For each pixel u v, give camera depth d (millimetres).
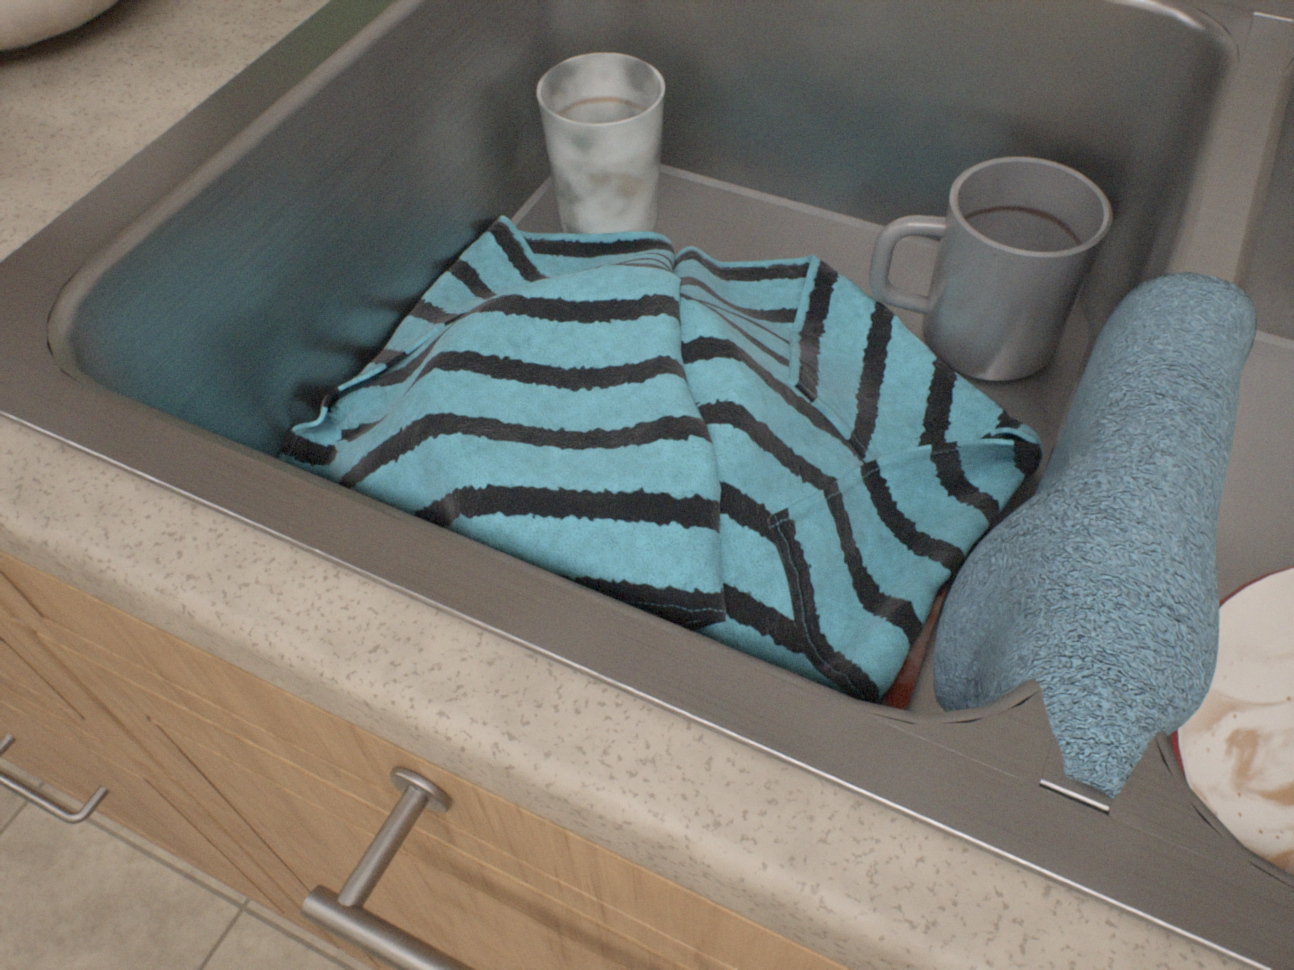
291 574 329
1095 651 296
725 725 291
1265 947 253
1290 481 558
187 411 486
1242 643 446
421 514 501
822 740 287
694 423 475
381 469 507
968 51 575
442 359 516
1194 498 322
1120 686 289
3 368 380
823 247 679
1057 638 303
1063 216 584
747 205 704
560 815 303
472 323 530
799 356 581
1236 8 506
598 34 668
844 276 646
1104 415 355
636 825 282
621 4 650
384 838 379
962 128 609
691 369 515
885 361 608
